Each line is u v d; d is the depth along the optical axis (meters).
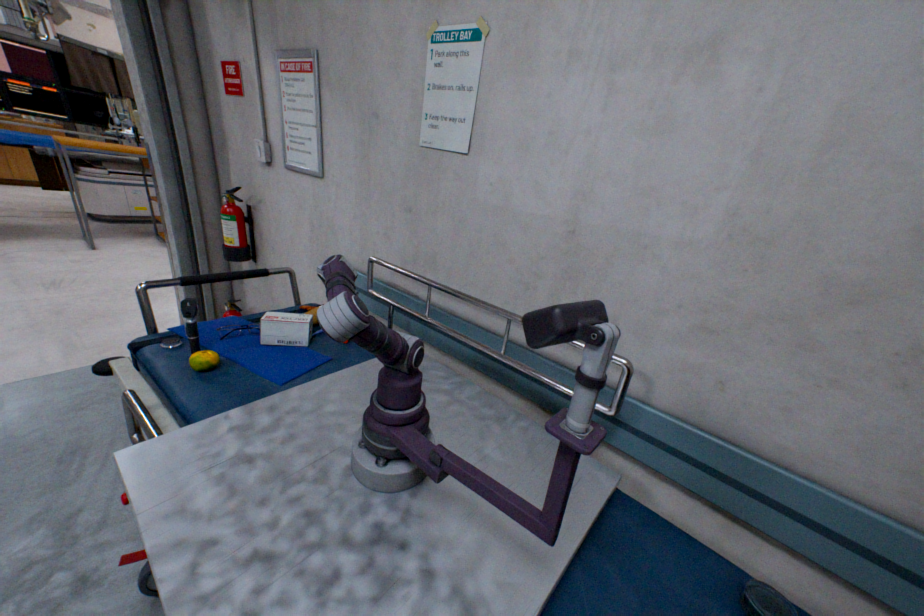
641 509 0.773
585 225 0.906
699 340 0.805
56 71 5.055
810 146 0.657
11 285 3.051
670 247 0.803
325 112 1.491
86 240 4.137
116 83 3.233
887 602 0.712
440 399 0.979
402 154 1.264
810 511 0.742
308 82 1.509
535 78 0.920
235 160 2.097
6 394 1.986
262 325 1.127
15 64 4.879
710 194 0.745
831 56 0.631
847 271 0.659
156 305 3.016
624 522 0.737
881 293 0.644
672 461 0.872
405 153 1.254
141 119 2.106
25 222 4.492
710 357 0.799
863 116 0.621
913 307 0.629
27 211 4.893
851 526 0.713
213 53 1.968
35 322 2.608
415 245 1.314
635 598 0.616
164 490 0.665
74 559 1.327
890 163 0.614
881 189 0.623
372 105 1.310
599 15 0.813
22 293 2.954
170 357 1.051
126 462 0.711
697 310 0.796
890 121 0.608
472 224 1.129
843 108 0.631
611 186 0.853
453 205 1.163
